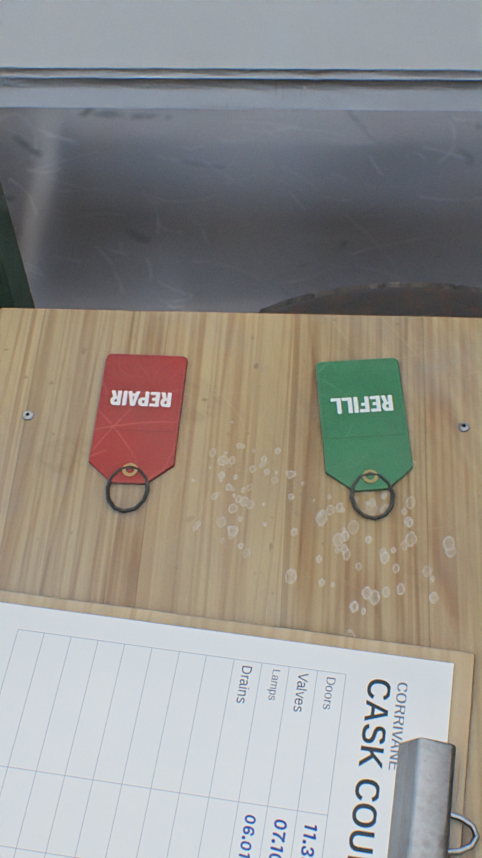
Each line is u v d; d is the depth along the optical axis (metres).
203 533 0.877
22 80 1.377
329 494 0.891
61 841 0.759
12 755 0.790
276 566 0.861
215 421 0.929
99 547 0.875
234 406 0.935
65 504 0.895
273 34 1.290
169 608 0.847
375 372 0.943
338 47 1.299
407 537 0.869
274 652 0.821
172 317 0.984
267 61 1.318
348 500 0.887
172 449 0.913
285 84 1.362
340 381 0.940
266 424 0.925
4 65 1.342
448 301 1.197
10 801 0.774
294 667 0.814
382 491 0.890
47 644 0.830
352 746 0.784
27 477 0.908
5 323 0.987
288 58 1.314
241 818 0.763
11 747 0.793
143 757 0.786
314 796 0.768
